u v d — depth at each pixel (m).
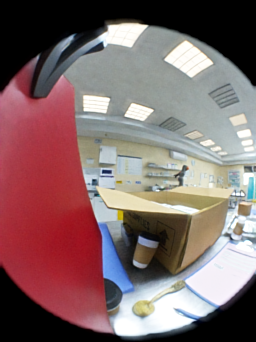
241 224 0.217
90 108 1.914
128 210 0.136
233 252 0.164
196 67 0.601
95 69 0.871
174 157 3.679
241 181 3.992
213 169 5.305
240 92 0.494
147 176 3.406
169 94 1.427
